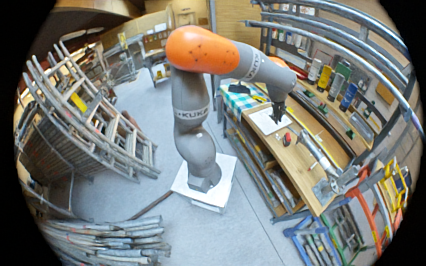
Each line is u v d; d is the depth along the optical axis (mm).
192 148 513
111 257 309
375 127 1223
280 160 706
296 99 1124
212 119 2110
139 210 1156
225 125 1684
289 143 731
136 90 3081
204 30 247
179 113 408
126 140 1295
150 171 1477
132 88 3216
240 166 1543
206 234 1024
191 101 379
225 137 1847
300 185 582
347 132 691
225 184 818
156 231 695
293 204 745
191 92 377
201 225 1092
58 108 396
